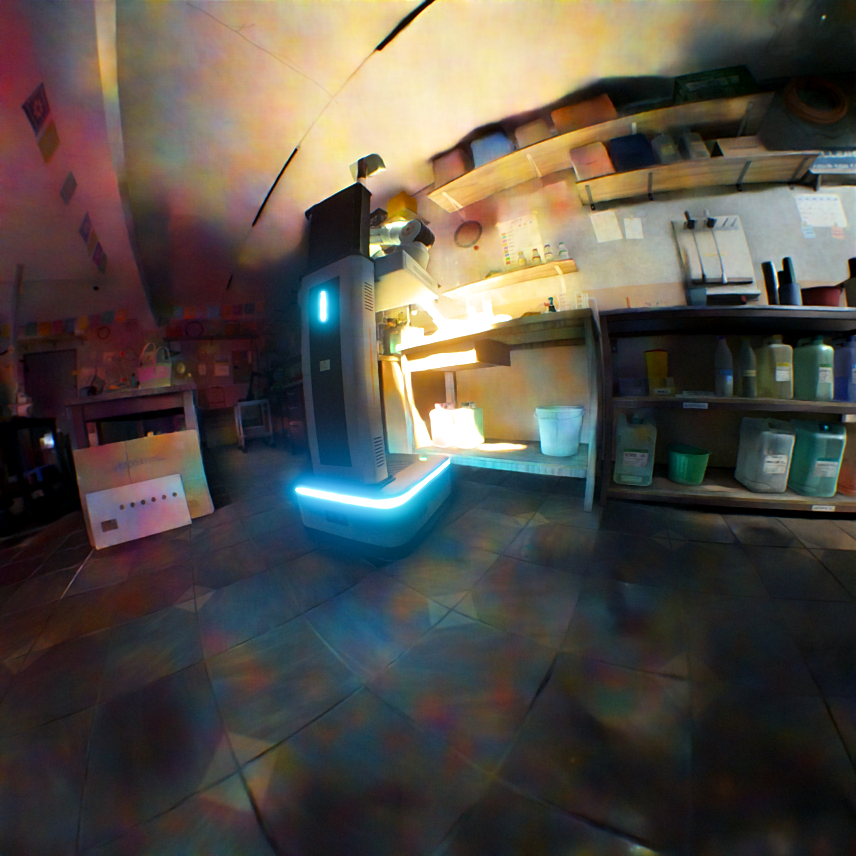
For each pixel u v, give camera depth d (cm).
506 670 37.1
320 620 51.9
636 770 11.7
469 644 45.3
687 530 66.2
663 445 112.9
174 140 57.4
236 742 17.0
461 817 11.4
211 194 118.5
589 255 119.6
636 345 115.2
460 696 32.4
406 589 66.0
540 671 35.3
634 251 102.1
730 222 59.6
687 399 72.9
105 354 214.1
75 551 44.6
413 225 80.8
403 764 19.5
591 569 63.4
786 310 38.2
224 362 404.3
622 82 51.3
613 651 34.7
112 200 58.6
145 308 212.7
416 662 41.1
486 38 43.6
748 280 62.3
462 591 64.0
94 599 30.5
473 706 30.0
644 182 77.2
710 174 52.4
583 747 18.2
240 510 117.7
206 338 359.0
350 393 74.2
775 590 26.3
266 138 90.1
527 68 59.0
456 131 114.9
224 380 408.2
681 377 101.4
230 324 383.9
